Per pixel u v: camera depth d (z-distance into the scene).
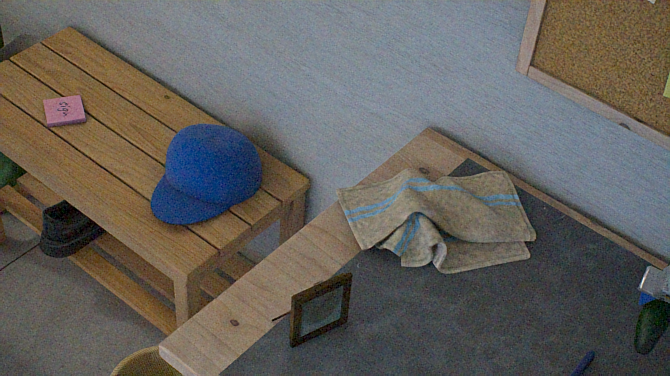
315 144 1.981
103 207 1.940
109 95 2.168
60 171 2.000
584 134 1.530
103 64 2.239
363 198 1.579
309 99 1.919
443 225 1.505
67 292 2.361
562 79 1.488
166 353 1.371
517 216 1.564
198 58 2.087
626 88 1.422
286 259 1.494
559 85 1.489
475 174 1.643
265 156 2.066
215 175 1.908
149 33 2.157
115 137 2.078
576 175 1.583
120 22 2.209
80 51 2.266
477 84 1.618
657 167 1.473
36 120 2.107
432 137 1.701
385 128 1.820
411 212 1.484
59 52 2.259
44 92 2.162
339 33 1.768
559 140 1.568
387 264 1.497
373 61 1.749
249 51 1.963
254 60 1.967
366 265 1.493
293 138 2.018
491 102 1.619
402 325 1.420
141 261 2.264
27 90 2.163
